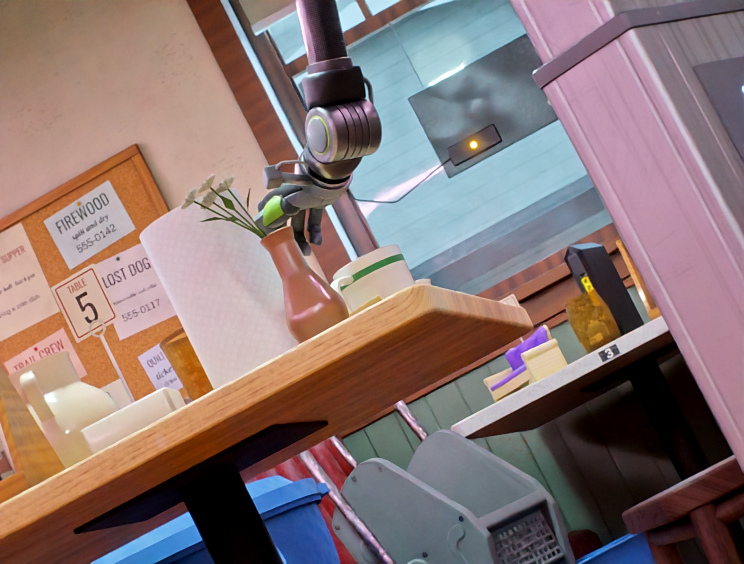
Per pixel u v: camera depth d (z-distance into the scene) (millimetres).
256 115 5731
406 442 5627
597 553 3599
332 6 2433
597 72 1833
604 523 5515
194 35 5789
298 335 2261
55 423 2507
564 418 5546
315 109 2431
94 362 5794
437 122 5745
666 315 1835
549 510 3875
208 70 5778
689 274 1816
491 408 4365
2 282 5855
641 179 1826
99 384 5789
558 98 1859
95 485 2187
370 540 3782
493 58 5721
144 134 5807
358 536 3860
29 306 5837
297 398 2284
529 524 3844
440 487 4006
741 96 1888
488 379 4589
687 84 1834
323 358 2143
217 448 2370
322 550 3272
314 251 5685
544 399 4470
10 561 2451
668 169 1810
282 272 2276
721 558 2256
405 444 5628
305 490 3286
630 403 5513
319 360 2144
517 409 4355
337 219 5773
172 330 5753
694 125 1809
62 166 5851
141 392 5764
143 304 5771
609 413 5523
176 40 5799
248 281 2437
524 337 5565
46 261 5833
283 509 3213
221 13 5762
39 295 5832
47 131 5864
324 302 2252
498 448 5578
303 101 5839
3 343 5849
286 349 2428
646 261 1837
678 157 1803
